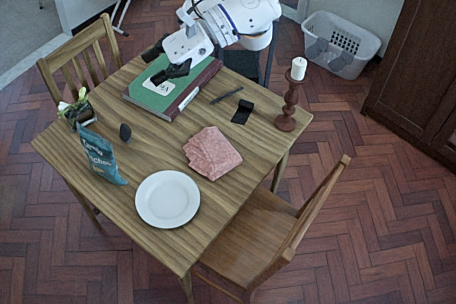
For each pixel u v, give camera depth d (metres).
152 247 0.993
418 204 1.932
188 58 0.823
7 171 1.952
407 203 1.935
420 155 2.135
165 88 1.302
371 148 2.150
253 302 1.383
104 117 1.253
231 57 2.186
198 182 1.119
